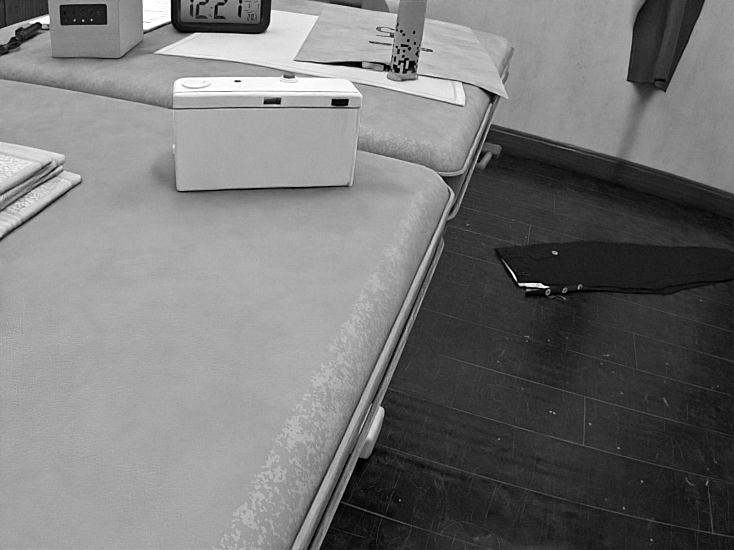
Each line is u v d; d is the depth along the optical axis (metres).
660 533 0.961
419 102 0.562
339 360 0.257
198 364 0.239
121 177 0.368
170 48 0.643
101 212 0.329
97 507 0.176
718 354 1.438
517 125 2.361
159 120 0.455
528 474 1.069
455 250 1.722
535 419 1.192
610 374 1.333
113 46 0.589
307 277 0.299
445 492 1.020
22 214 0.308
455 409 1.196
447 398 1.220
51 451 0.191
